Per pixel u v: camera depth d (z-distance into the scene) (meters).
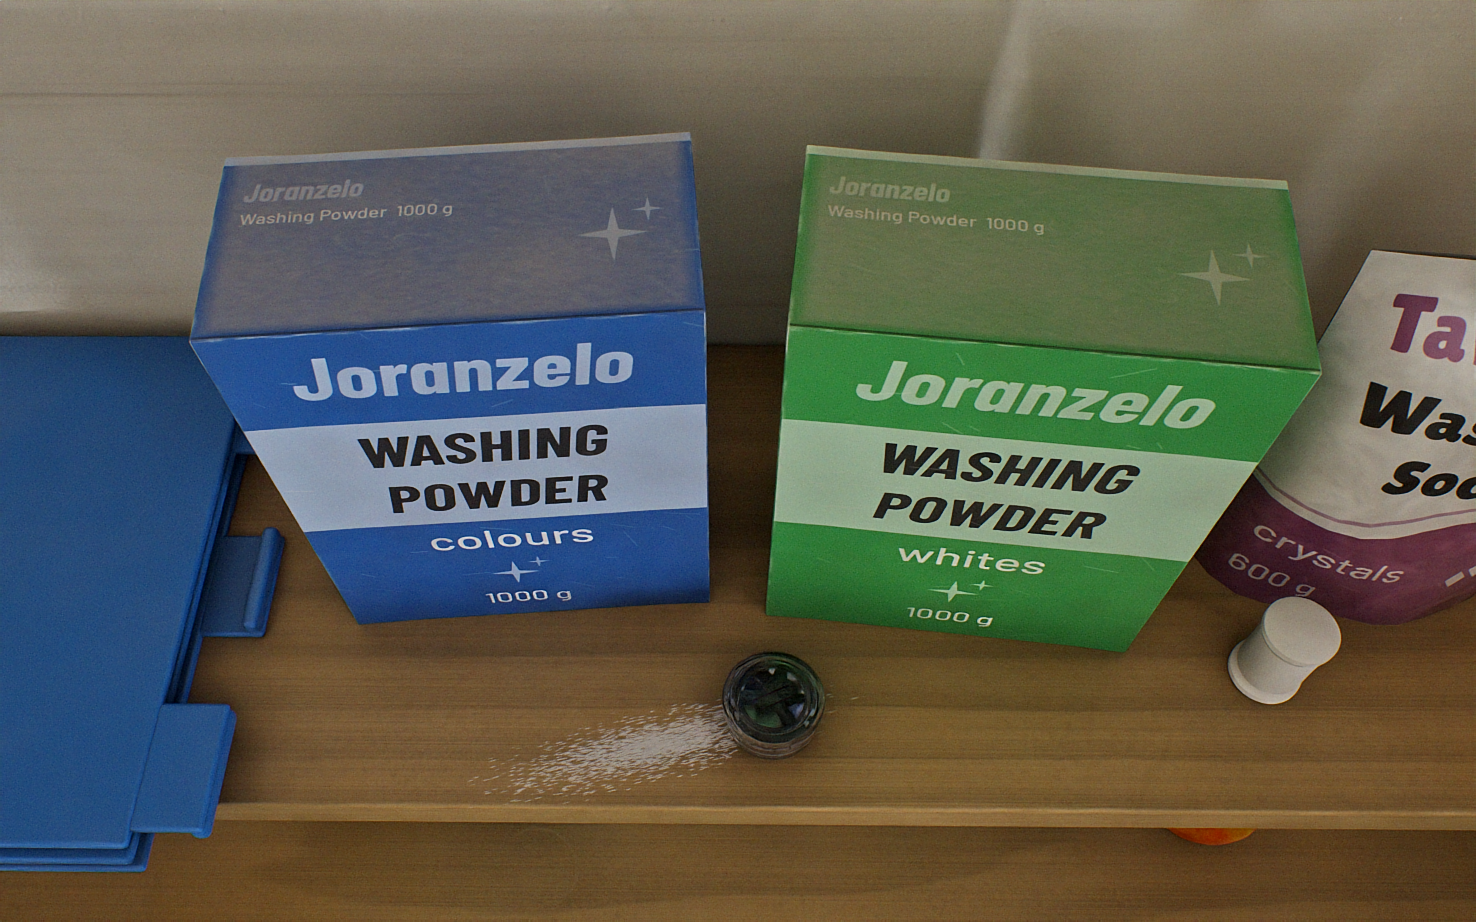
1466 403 0.412
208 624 0.521
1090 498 0.415
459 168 0.393
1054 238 0.373
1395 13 0.439
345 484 0.429
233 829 0.797
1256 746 0.492
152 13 0.446
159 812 0.461
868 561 0.473
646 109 0.481
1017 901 0.766
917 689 0.506
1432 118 0.480
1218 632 0.518
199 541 0.521
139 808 0.462
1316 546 0.484
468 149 0.397
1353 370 0.418
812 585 0.496
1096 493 0.412
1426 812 0.477
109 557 0.518
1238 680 0.502
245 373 0.372
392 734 0.499
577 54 0.459
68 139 0.499
